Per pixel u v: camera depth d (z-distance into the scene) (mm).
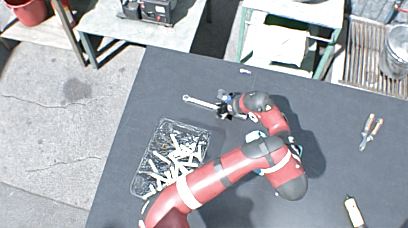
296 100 1881
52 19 2753
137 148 1773
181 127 1818
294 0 2070
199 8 2464
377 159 1761
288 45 2160
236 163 1193
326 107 1868
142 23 2413
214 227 1633
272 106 1563
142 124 1822
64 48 2647
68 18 2612
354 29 2602
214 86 1907
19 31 2711
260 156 1177
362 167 1745
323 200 1683
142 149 1772
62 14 2288
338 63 2502
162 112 1848
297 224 1640
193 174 1243
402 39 2414
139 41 2357
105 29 2393
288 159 1199
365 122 1838
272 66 2632
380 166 1747
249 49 2686
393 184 1712
